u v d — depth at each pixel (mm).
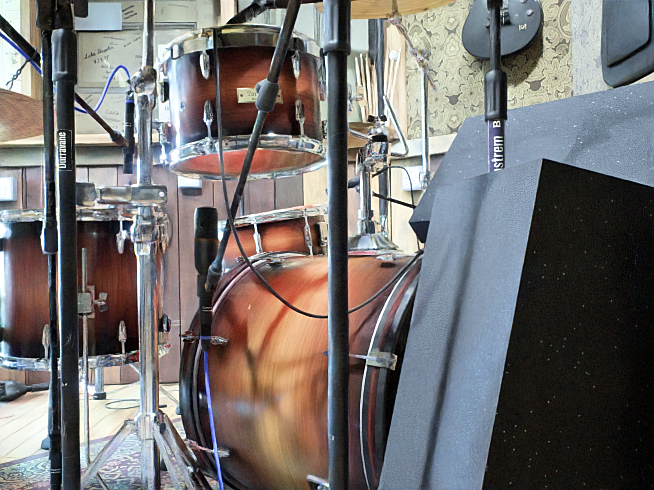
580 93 2428
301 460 1105
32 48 1003
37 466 1743
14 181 2870
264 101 885
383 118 1281
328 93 767
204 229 1103
